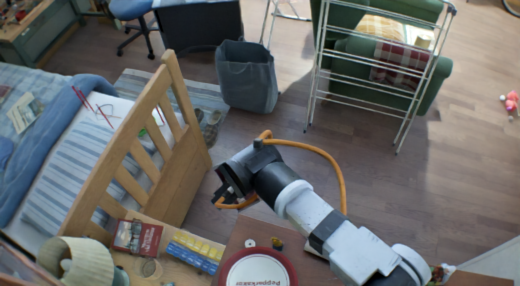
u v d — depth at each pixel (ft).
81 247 2.230
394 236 5.213
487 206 5.383
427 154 6.095
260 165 1.422
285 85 7.184
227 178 1.523
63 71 7.879
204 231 5.385
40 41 7.722
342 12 4.602
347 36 4.972
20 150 4.144
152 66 7.714
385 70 5.129
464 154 6.059
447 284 2.198
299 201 1.274
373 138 6.344
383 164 6.009
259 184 1.370
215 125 6.322
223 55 6.135
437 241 5.099
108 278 2.370
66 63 8.067
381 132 6.420
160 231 3.267
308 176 5.924
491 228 5.127
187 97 4.392
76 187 3.641
